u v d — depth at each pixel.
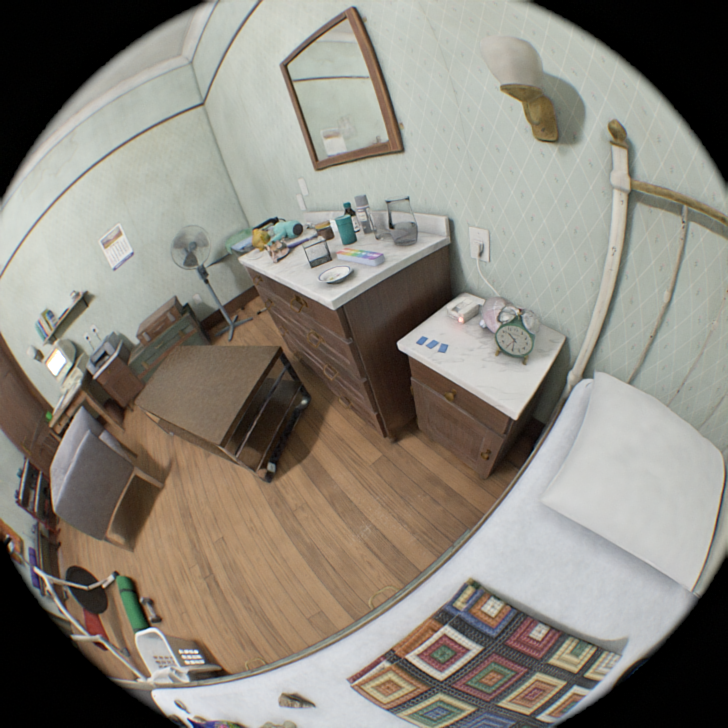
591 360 0.638
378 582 0.840
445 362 0.712
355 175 0.943
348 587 0.843
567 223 0.468
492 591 0.327
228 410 1.099
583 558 0.295
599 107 0.153
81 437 1.049
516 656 0.189
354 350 0.810
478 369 0.667
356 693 0.202
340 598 0.809
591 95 0.140
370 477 1.203
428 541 0.927
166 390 1.367
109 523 0.869
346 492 1.173
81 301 1.476
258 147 1.286
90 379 1.653
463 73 0.320
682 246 0.199
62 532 0.964
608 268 0.401
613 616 0.149
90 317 1.632
